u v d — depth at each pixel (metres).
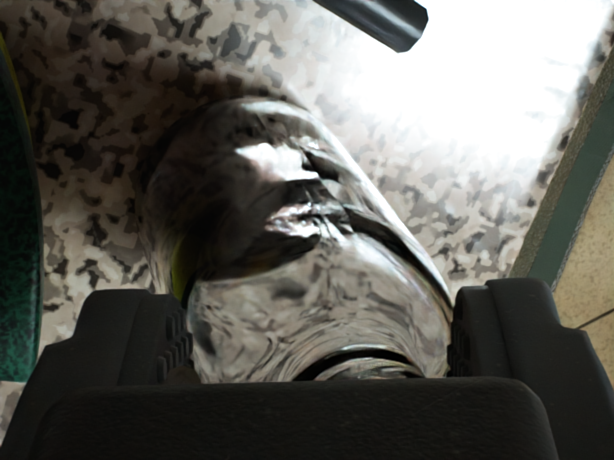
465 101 0.227
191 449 0.068
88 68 0.206
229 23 0.210
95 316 0.135
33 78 0.205
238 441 0.069
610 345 1.384
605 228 1.322
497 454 0.067
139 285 0.224
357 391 0.072
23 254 0.187
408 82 0.222
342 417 0.070
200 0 0.207
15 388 0.226
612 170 1.296
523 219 0.240
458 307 0.140
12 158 0.180
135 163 0.215
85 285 0.221
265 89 0.216
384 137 0.225
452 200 0.234
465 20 0.220
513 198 0.237
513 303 0.134
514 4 0.222
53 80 0.206
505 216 0.238
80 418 0.071
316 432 0.069
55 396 0.121
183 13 0.207
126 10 0.204
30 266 0.188
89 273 0.221
